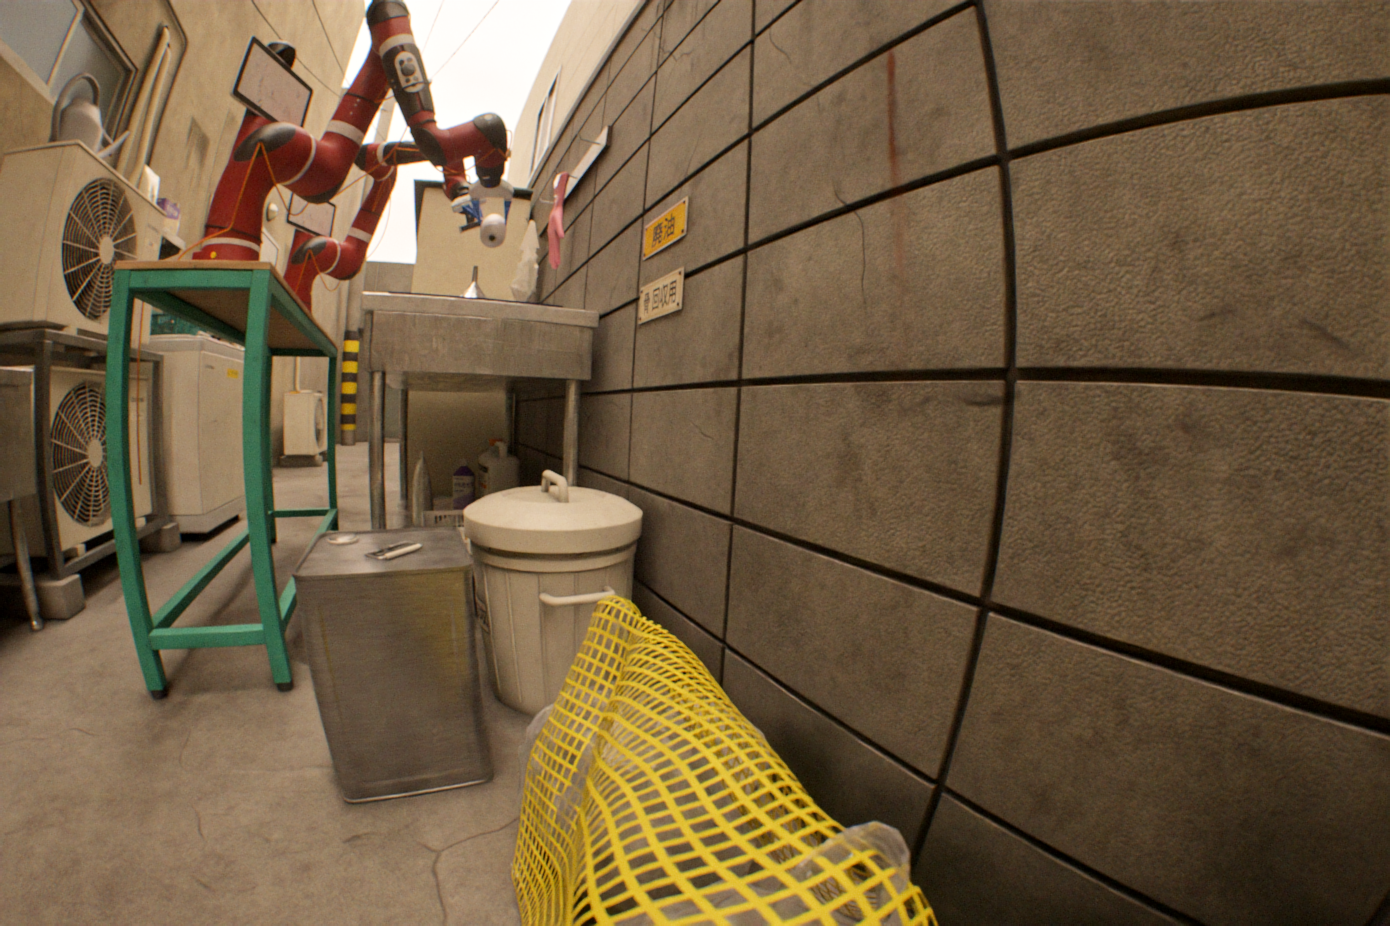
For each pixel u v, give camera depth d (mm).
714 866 158
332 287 5502
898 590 466
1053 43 271
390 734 536
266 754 536
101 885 197
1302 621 166
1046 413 335
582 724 504
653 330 946
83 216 642
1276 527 187
